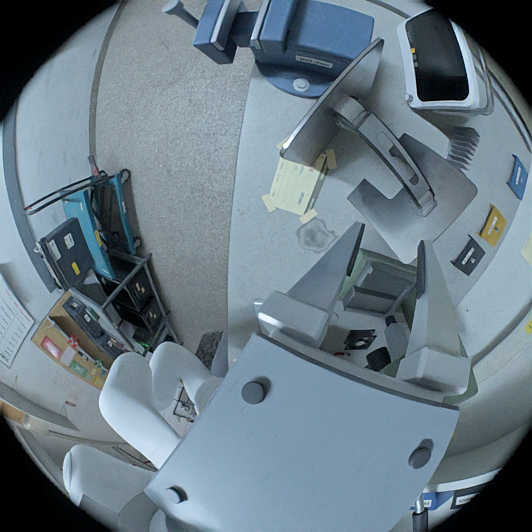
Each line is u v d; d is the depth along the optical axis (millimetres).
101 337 1280
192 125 871
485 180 147
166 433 130
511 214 144
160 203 1259
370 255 284
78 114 506
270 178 254
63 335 794
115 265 1476
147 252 1624
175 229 1403
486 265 249
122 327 1959
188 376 323
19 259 397
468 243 224
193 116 831
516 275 142
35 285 590
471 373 132
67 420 542
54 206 693
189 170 1076
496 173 123
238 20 59
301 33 65
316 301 59
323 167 230
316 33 63
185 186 1155
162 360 314
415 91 107
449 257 271
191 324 2372
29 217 445
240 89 714
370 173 222
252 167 246
